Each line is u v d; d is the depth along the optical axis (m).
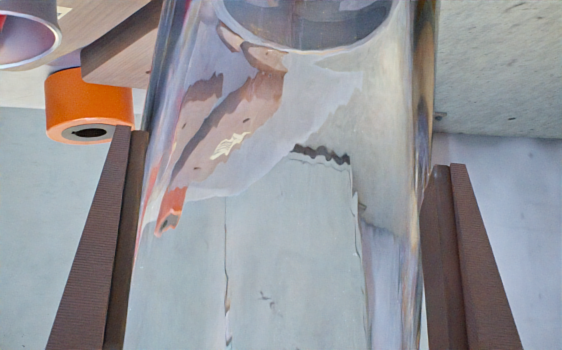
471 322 0.149
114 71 1.086
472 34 3.706
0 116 3.205
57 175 3.228
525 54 3.905
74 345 0.136
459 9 3.521
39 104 1.221
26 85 1.171
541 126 4.623
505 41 3.785
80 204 3.233
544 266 4.618
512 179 4.657
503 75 4.066
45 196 3.201
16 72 1.139
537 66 4.017
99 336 0.138
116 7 0.963
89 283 0.143
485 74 4.041
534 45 3.839
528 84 4.172
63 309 0.140
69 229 3.205
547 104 4.389
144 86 1.127
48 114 1.145
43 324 3.117
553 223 4.683
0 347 3.060
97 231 0.150
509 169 4.662
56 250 3.177
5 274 3.109
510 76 4.081
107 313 0.145
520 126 4.599
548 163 4.743
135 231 0.154
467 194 0.164
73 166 3.251
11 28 0.764
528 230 4.629
